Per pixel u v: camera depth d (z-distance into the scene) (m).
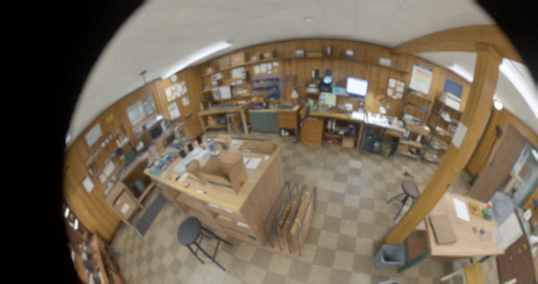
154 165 1.417
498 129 1.458
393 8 0.422
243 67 2.821
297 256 1.592
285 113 2.986
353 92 2.396
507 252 0.822
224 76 3.017
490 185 1.730
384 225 1.897
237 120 4.019
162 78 1.795
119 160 1.398
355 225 1.915
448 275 1.135
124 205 1.393
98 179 0.841
